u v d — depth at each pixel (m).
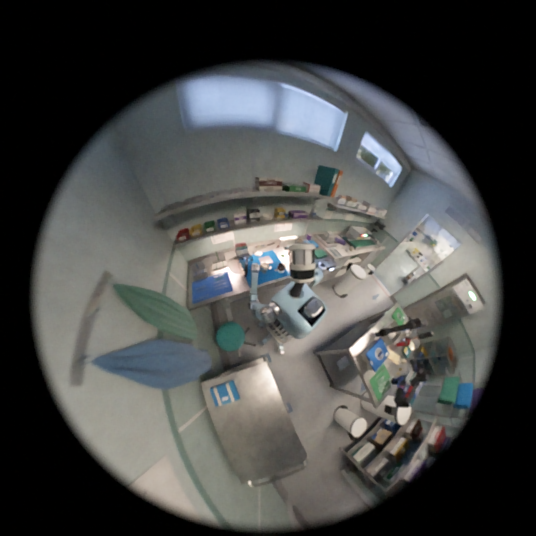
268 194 0.767
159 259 0.705
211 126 0.326
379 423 0.781
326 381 1.358
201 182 0.660
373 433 0.716
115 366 0.186
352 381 1.325
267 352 1.587
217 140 0.423
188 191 0.673
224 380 0.649
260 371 0.699
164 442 0.198
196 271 1.184
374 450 0.497
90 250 0.171
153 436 0.180
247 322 1.816
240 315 1.873
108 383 0.151
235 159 0.597
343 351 0.936
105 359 0.161
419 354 1.265
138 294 0.396
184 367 0.575
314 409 1.149
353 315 1.945
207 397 0.574
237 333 1.131
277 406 0.576
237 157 0.587
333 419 1.042
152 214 0.618
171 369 0.459
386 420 0.761
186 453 0.234
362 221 1.786
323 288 2.251
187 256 1.229
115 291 0.296
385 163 0.694
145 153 0.268
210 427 0.517
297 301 0.664
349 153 0.643
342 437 0.864
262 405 0.578
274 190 0.809
